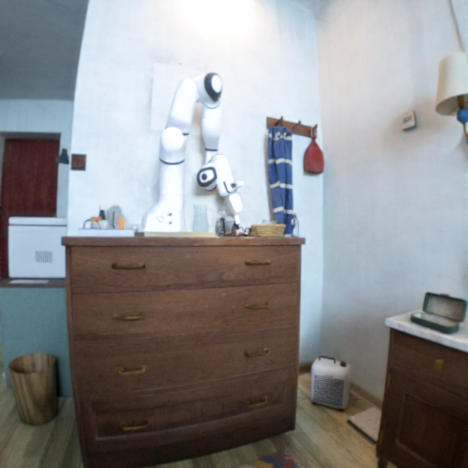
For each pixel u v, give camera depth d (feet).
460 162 3.010
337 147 5.465
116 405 2.951
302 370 5.700
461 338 2.032
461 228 3.025
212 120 4.058
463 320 2.217
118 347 2.982
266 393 3.692
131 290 3.052
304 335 5.769
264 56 5.475
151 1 4.593
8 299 4.029
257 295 3.635
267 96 5.485
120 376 2.980
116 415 2.961
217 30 5.089
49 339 4.281
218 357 3.426
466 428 1.822
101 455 2.854
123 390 2.987
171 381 3.200
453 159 3.109
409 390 2.506
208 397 3.396
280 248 3.770
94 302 2.896
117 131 4.414
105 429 2.895
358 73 4.772
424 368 2.365
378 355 4.331
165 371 3.176
